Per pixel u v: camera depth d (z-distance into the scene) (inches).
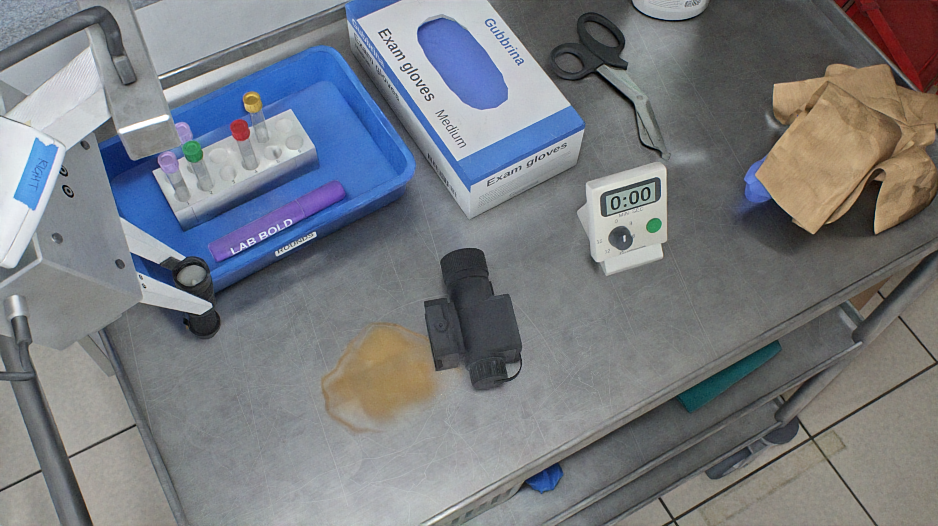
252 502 29.57
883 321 44.08
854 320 47.10
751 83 37.78
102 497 63.08
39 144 16.70
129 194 34.61
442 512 28.87
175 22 40.46
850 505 63.91
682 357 32.18
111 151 33.82
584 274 33.59
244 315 32.56
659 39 38.74
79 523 29.17
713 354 32.26
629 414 30.50
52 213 19.40
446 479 30.05
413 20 35.44
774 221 34.79
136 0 38.48
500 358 30.85
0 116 16.97
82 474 63.77
